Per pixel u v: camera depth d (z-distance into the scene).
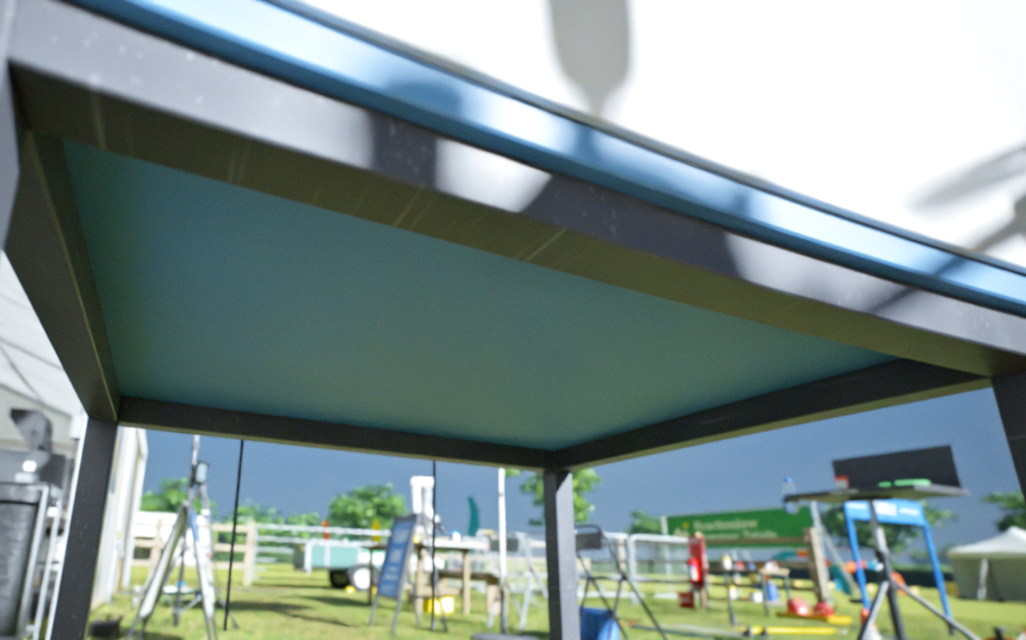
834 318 0.399
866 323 0.406
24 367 6.889
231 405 0.811
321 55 0.256
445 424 0.877
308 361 0.623
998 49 0.519
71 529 0.721
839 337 0.430
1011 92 0.510
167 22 0.236
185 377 0.692
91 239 0.397
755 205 0.356
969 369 0.488
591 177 0.318
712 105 0.352
